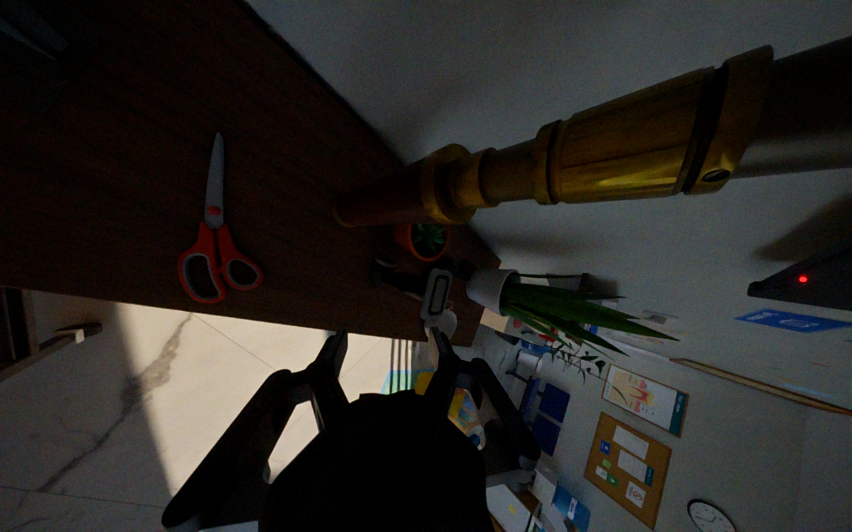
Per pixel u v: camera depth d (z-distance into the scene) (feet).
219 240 0.717
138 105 0.564
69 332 1.531
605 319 1.069
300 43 0.761
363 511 0.185
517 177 0.289
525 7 0.459
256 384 2.747
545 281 2.708
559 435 8.890
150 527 2.207
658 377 7.521
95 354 1.781
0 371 1.107
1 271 0.465
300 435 3.304
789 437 5.359
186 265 0.672
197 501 0.176
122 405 1.939
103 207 0.554
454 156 0.403
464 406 7.100
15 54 0.432
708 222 0.817
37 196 0.482
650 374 7.694
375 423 0.270
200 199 0.688
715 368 3.810
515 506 7.774
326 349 0.427
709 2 0.357
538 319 1.542
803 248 0.745
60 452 1.719
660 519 6.300
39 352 1.308
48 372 1.622
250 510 0.189
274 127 0.792
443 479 0.215
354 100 0.947
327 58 0.783
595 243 1.330
